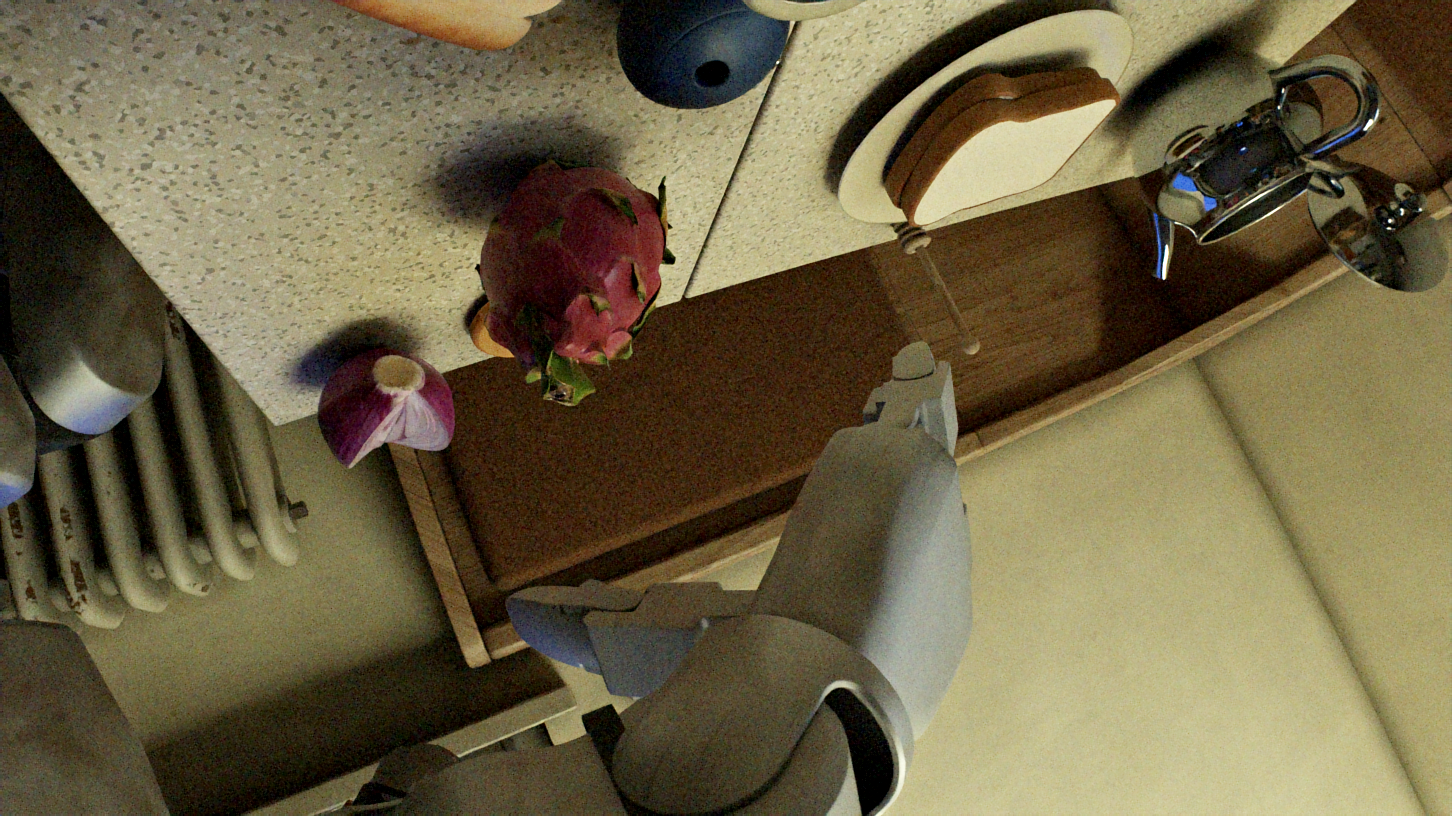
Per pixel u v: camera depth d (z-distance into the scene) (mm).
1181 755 1081
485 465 894
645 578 907
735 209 448
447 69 258
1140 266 1288
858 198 469
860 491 208
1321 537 1206
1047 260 1238
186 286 298
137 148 226
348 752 846
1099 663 1100
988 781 1005
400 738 865
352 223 312
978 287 1184
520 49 265
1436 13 768
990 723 1033
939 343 1132
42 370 392
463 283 397
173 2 189
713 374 996
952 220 612
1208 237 548
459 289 400
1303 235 1025
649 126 340
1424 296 959
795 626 177
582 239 292
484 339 436
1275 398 1215
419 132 281
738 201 440
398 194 309
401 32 235
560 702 866
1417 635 1094
